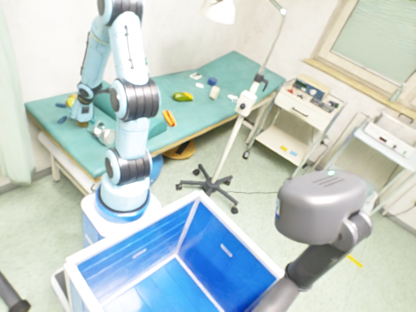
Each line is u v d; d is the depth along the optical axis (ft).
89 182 4.184
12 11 3.652
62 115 4.338
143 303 3.851
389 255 7.018
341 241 1.071
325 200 1.014
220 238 3.572
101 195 3.062
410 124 6.021
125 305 3.755
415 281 6.594
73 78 4.953
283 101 7.111
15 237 4.644
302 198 1.032
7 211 4.953
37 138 5.113
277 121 9.368
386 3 6.714
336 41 7.673
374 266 6.567
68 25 4.288
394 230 7.893
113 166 2.692
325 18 7.301
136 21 2.251
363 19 7.067
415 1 6.475
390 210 8.141
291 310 5.103
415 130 5.793
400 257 7.082
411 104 7.152
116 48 2.256
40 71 4.387
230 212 6.559
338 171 1.293
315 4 7.316
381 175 7.625
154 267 4.292
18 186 5.373
